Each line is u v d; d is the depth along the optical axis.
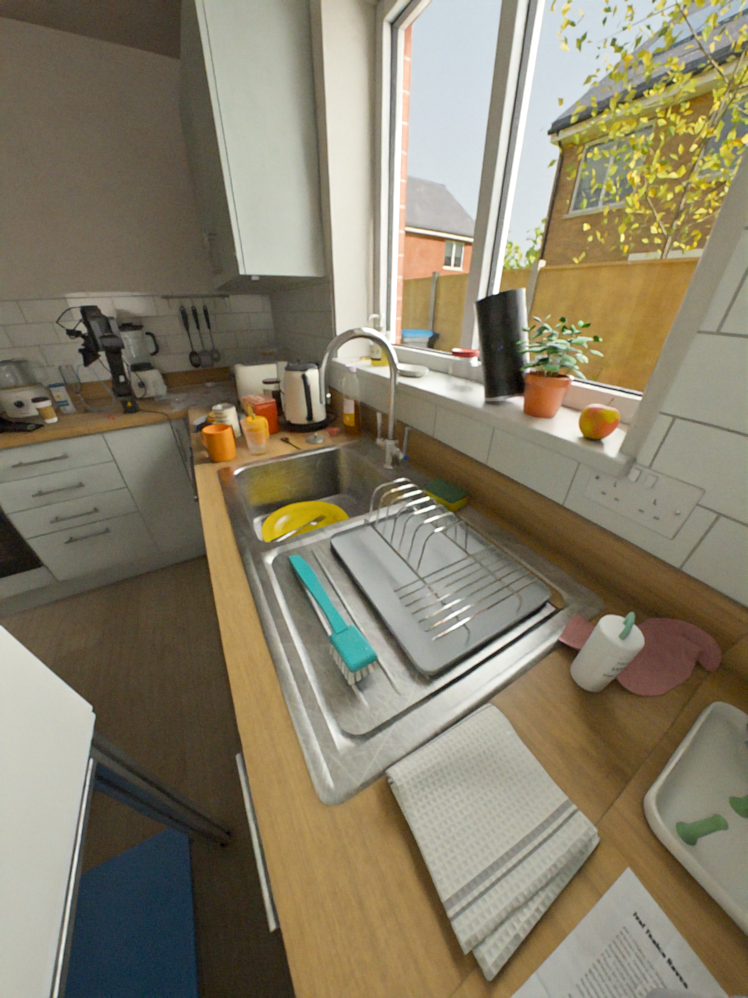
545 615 0.477
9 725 0.298
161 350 1.713
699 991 0.189
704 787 0.284
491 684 0.380
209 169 1.013
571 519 0.547
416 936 0.216
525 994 0.192
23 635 1.403
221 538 0.624
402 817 0.277
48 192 1.217
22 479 1.235
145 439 1.409
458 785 0.290
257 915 0.737
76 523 1.423
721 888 0.217
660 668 0.392
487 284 0.782
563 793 0.280
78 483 1.351
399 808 0.282
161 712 1.151
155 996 0.512
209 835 0.756
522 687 0.380
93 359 1.309
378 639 0.444
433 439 0.844
